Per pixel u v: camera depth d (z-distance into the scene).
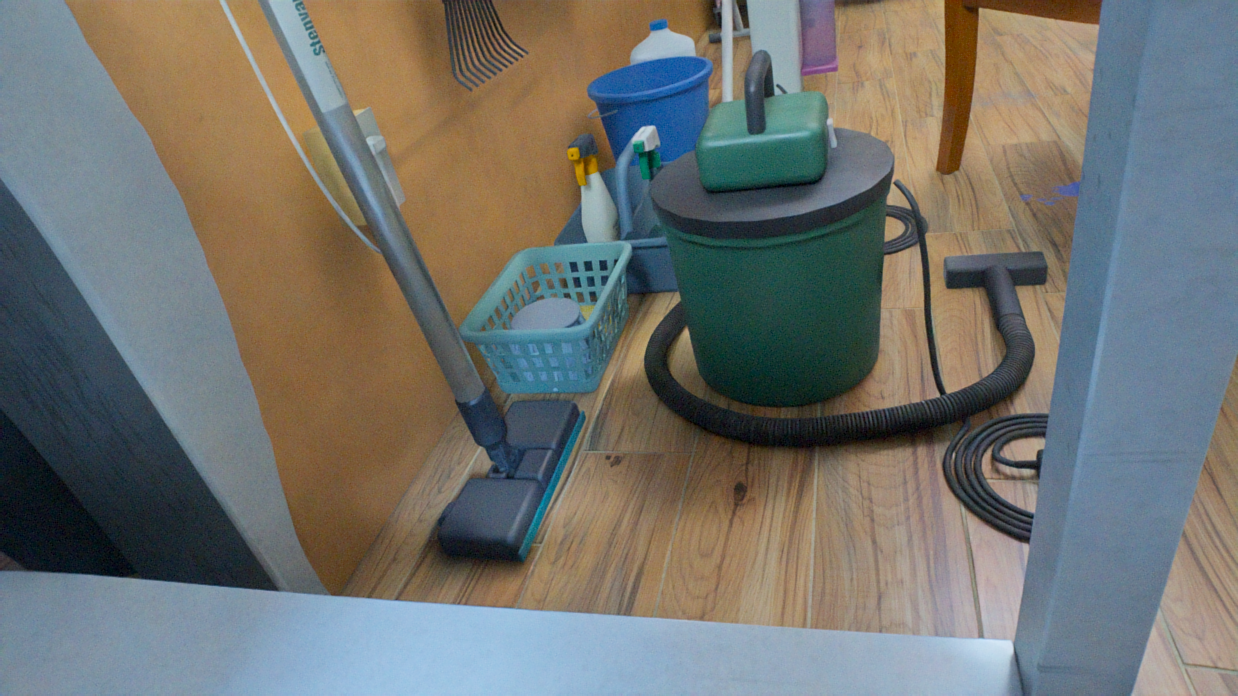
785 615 0.728
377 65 0.958
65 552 0.927
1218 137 0.213
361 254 0.919
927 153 1.585
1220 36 0.199
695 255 0.897
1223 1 0.195
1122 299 0.246
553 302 1.139
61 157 0.567
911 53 2.221
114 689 0.510
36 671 0.539
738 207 0.854
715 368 1.001
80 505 0.870
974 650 0.417
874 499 0.827
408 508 0.965
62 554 0.933
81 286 0.584
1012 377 0.901
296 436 0.806
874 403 0.959
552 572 0.829
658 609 0.762
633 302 1.300
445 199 1.108
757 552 0.797
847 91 2.036
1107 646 0.342
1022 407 0.901
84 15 0.588
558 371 1.113
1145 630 0.331
